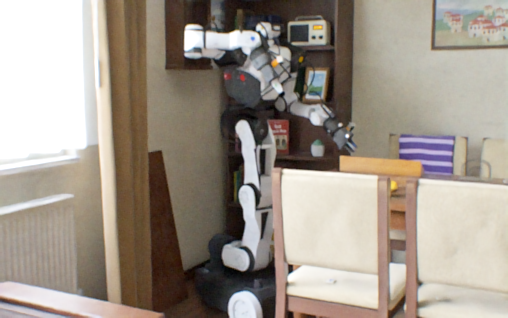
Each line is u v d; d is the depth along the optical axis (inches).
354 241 88.84
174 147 149.82
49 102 108.67
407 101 154.02
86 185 124.55
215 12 160.96
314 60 163.01
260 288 126.53
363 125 159.93
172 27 142.44
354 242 88.89
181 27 141.36
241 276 139.55
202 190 161.83
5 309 76.24
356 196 87.08
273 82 114.80
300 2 162.86
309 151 166.78
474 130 147.57
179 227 153.81
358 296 91.43
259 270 143.77
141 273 122.99
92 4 111.41
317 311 94.18
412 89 153.10
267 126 133.11
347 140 132.18
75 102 120.47
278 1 165.67
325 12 160.06
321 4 160.29
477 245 80.90
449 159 138.75
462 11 144.92
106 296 131.91
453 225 81.64
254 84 127.24
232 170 169.17
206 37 113.38
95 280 128.62
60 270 114.56
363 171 130.57
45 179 115.11
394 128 156.32
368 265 88.81
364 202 86.80
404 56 153.02
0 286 80.22
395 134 144.83
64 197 114.15
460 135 149.18
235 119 135.46
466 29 145.02
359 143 161.00
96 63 111.63
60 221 113.62
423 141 141.31
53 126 109.47
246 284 134.24
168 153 147.86
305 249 92.81
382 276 88.07
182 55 142.14
